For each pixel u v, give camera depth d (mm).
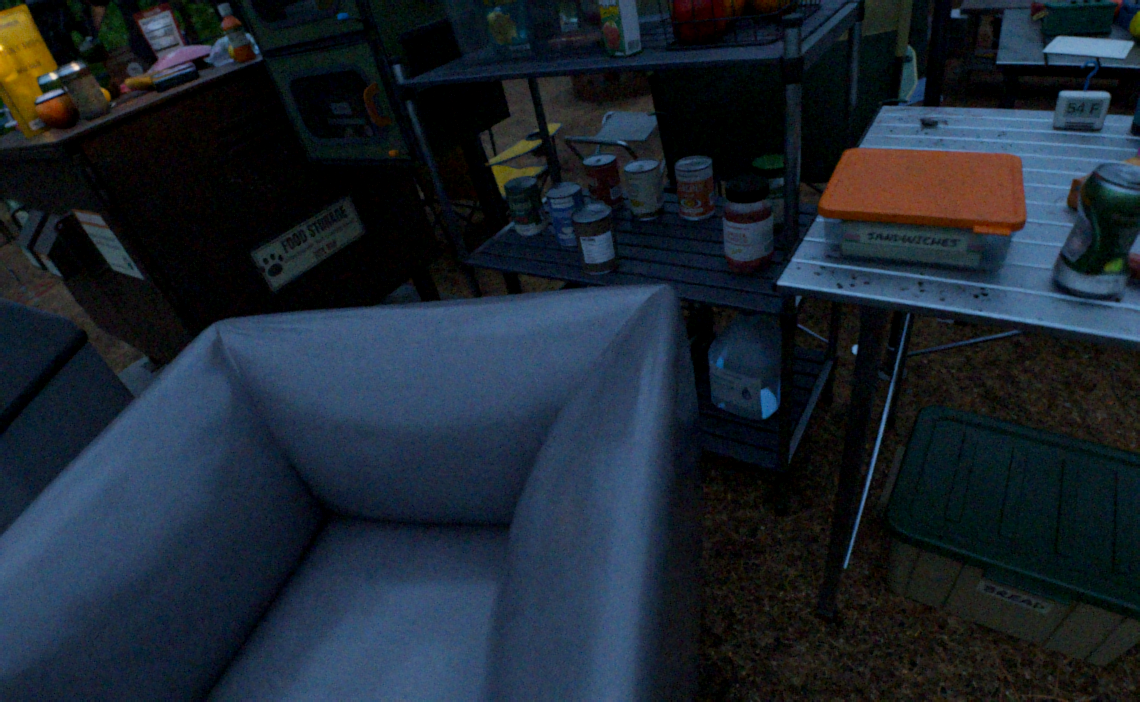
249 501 697
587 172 1294
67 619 518
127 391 1272
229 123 1351
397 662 602
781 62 689
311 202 1584
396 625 637
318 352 737
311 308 1654
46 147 1110
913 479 969
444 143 1250
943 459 995
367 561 731
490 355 674
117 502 597
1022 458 955
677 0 772
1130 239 456
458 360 680
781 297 954
